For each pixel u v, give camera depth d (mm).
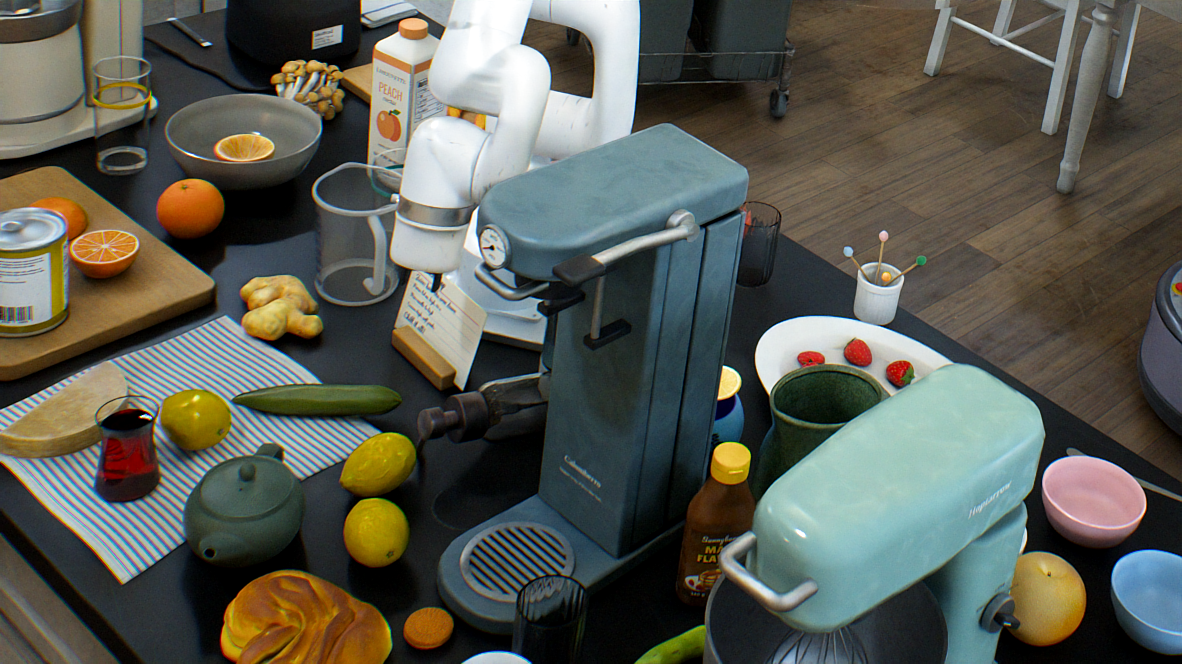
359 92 2546
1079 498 1968
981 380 1578
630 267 1619
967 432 1504
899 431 1488
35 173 2196
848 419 1820
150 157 2312
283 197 2276
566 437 1743
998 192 4510
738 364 2106
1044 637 1729
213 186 2154
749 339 2158
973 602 1576
